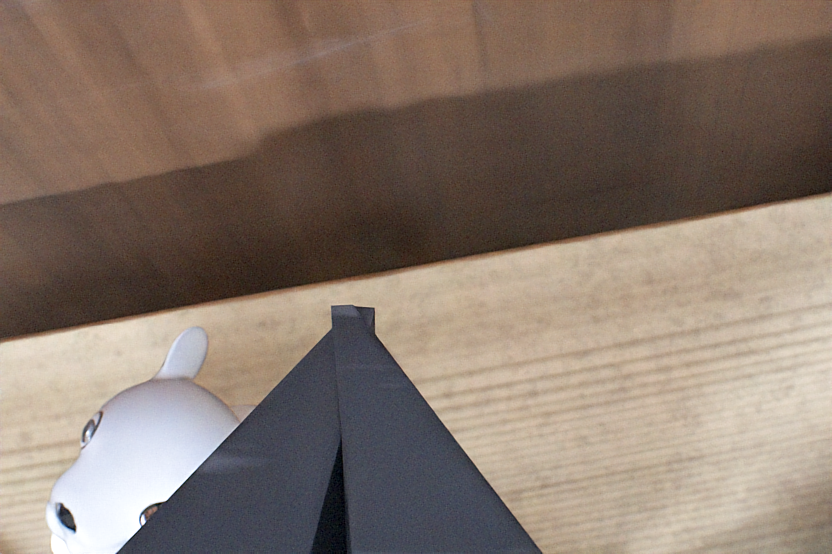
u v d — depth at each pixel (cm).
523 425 34.1
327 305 35.6
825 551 32.3
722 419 33.6
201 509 7.9
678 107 40.5
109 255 44.3
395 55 35.4
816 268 34.6
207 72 34.7
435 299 35.4
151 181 39.9
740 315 34.5
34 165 37.8
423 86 37.1
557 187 44.6
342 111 37.7
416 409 8.8
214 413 26.6
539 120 40.0
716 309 34.6
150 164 38.9
